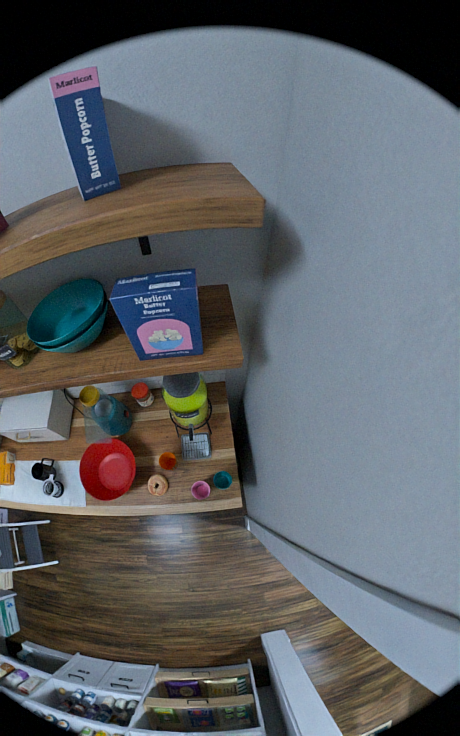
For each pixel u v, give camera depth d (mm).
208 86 178
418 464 172
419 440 172
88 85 91
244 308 736
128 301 348
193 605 1340
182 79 161
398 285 173
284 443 622
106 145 175
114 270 527
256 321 793
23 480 889
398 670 866
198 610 1322
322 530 392
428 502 154
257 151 305
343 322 285
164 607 1319
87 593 1306
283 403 601
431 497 152
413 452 180
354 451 289
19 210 281
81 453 976
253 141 285
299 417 495
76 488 900
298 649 1139
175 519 1651
